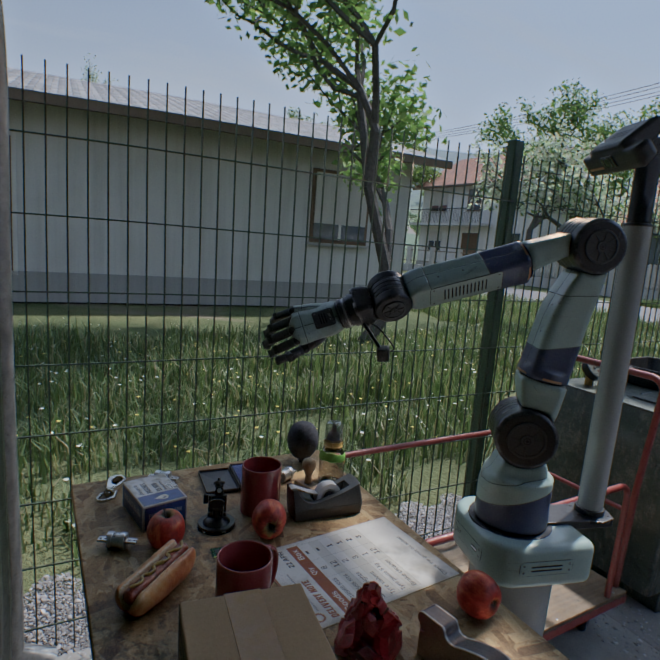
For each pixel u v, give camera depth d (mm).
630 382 2366
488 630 791
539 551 993
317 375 5007
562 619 1686
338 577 890
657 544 1939
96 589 817
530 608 1044
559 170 9521
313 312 984
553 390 993
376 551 973
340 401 4196
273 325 995
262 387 4359
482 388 2258
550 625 1654
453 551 2033
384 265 6981
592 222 928
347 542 995
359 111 6804
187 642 594
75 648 1669
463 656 670
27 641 1690
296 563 920
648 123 944
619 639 1888
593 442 1095
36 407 3673
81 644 1685
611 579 1795
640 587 1992
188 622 626
